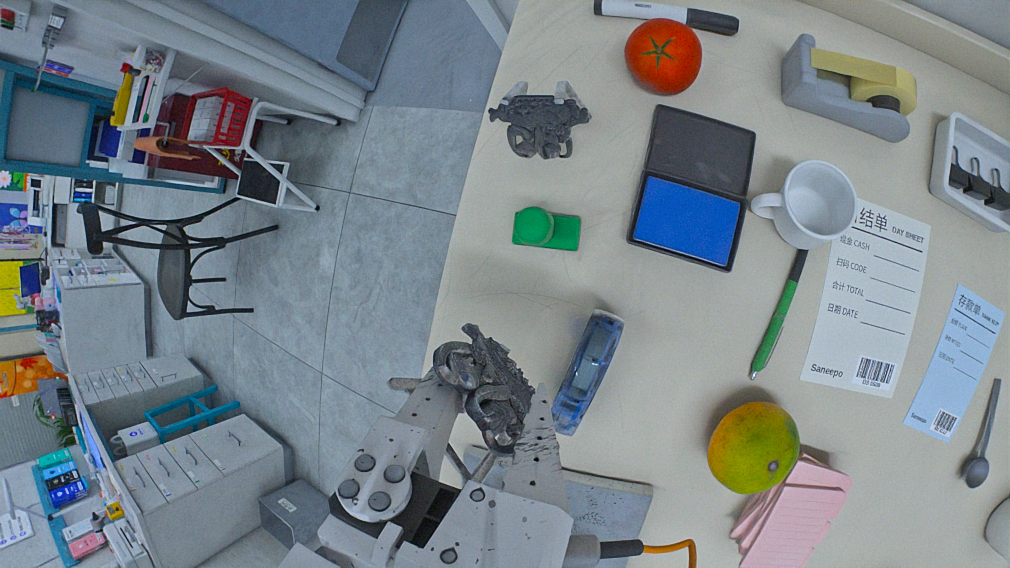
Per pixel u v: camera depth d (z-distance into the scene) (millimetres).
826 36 208
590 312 303
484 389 144
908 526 202
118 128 715
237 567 1091
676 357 283
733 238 257
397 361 1319
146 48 553
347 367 1404
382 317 1325
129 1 386
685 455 284
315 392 1485
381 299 1320
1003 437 162
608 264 295
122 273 2041
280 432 1618
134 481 854
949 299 189
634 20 266
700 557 282
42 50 461
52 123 828
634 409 296
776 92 235
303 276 1449
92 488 973
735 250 248
